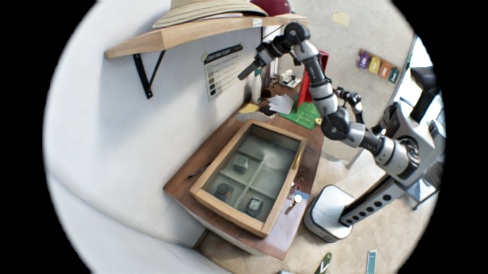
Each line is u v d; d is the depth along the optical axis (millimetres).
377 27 594
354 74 957
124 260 186
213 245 1097
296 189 541
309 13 824
